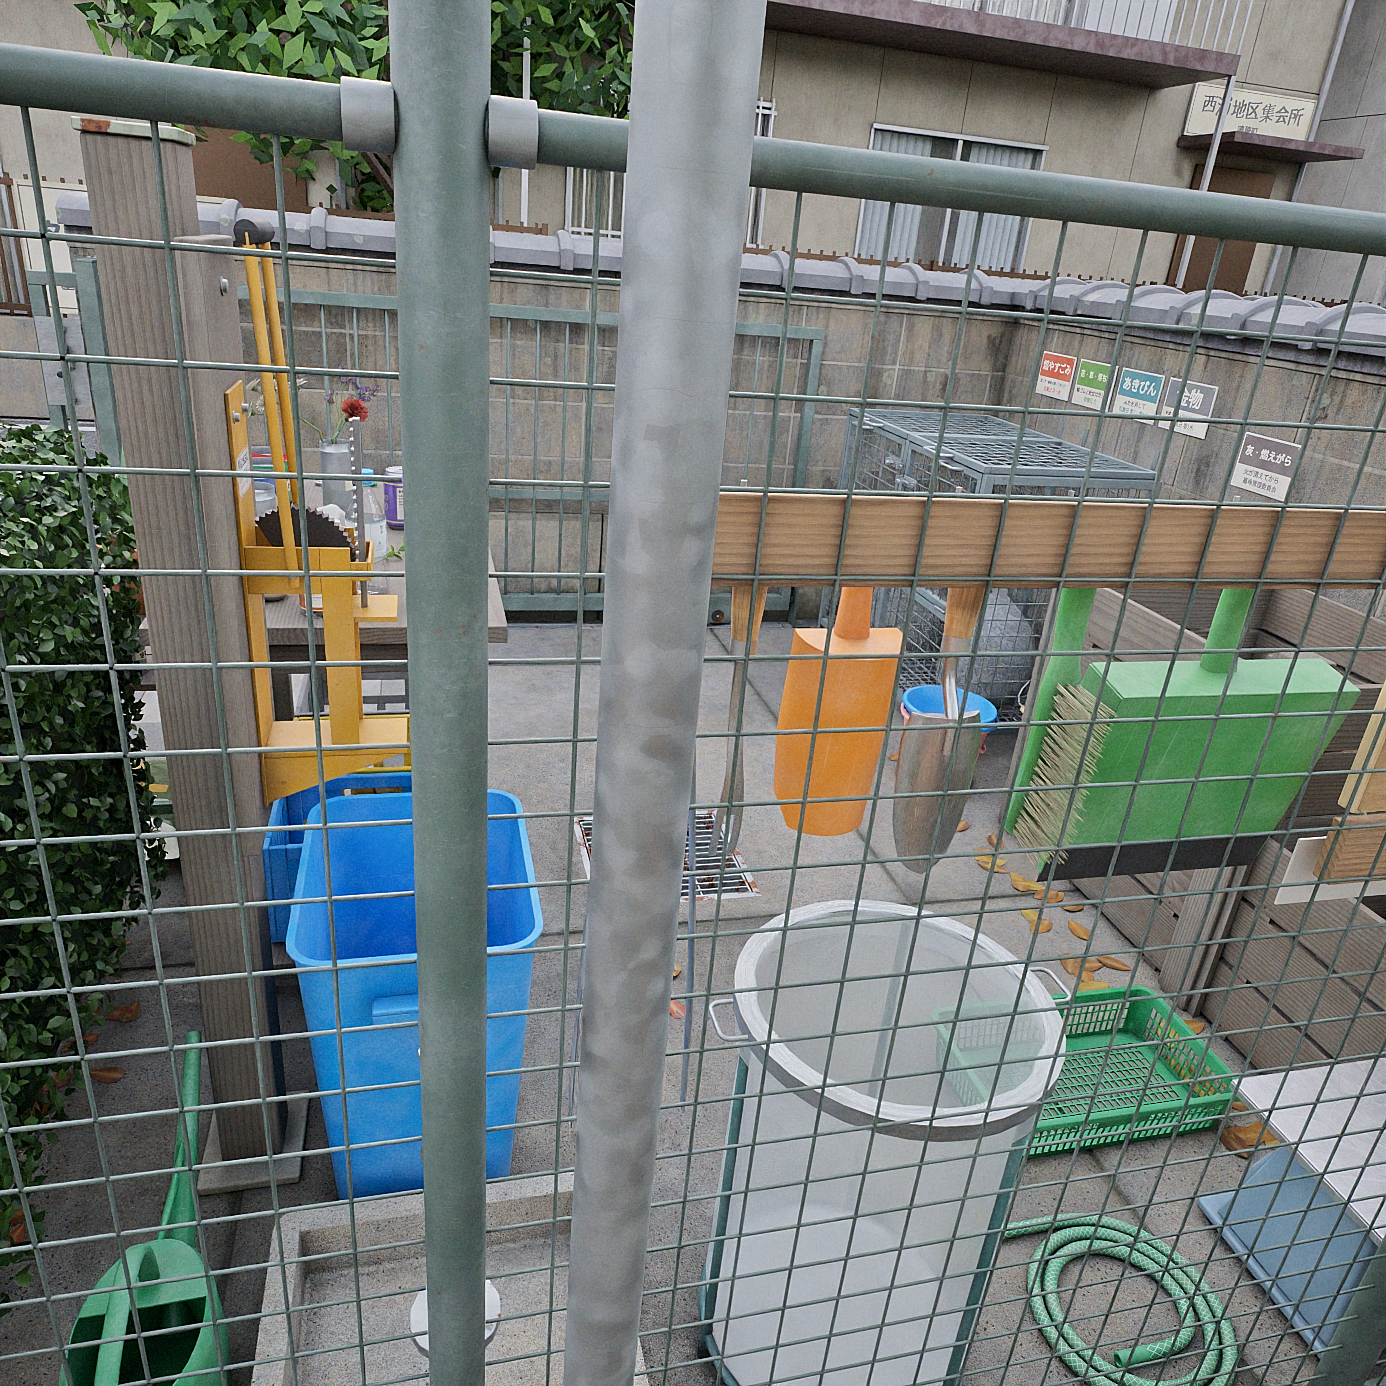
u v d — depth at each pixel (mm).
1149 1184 1732
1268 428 2796
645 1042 546
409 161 489
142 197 1057
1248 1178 1598
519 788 2778
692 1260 1530
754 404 3859
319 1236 1391
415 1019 1338
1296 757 914
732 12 358
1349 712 816
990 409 632
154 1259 1204
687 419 413
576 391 3680
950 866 2602
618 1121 565
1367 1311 1234
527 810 2677
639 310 399
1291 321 2644
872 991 2130
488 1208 1447
